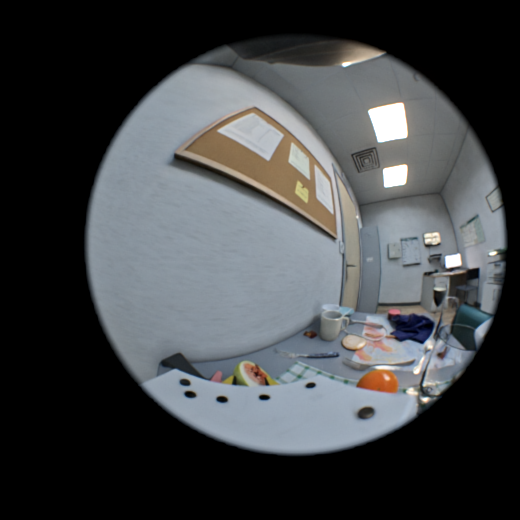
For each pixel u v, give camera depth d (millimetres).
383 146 795
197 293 123
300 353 185
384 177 1407
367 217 2466
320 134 976
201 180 135
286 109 428
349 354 155
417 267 1269
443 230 746
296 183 364
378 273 1437
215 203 167
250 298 208
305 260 377
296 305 318
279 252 291
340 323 255
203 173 135
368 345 167
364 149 1015
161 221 77
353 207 1555
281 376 97
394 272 1703
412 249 1440
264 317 224
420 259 1233
